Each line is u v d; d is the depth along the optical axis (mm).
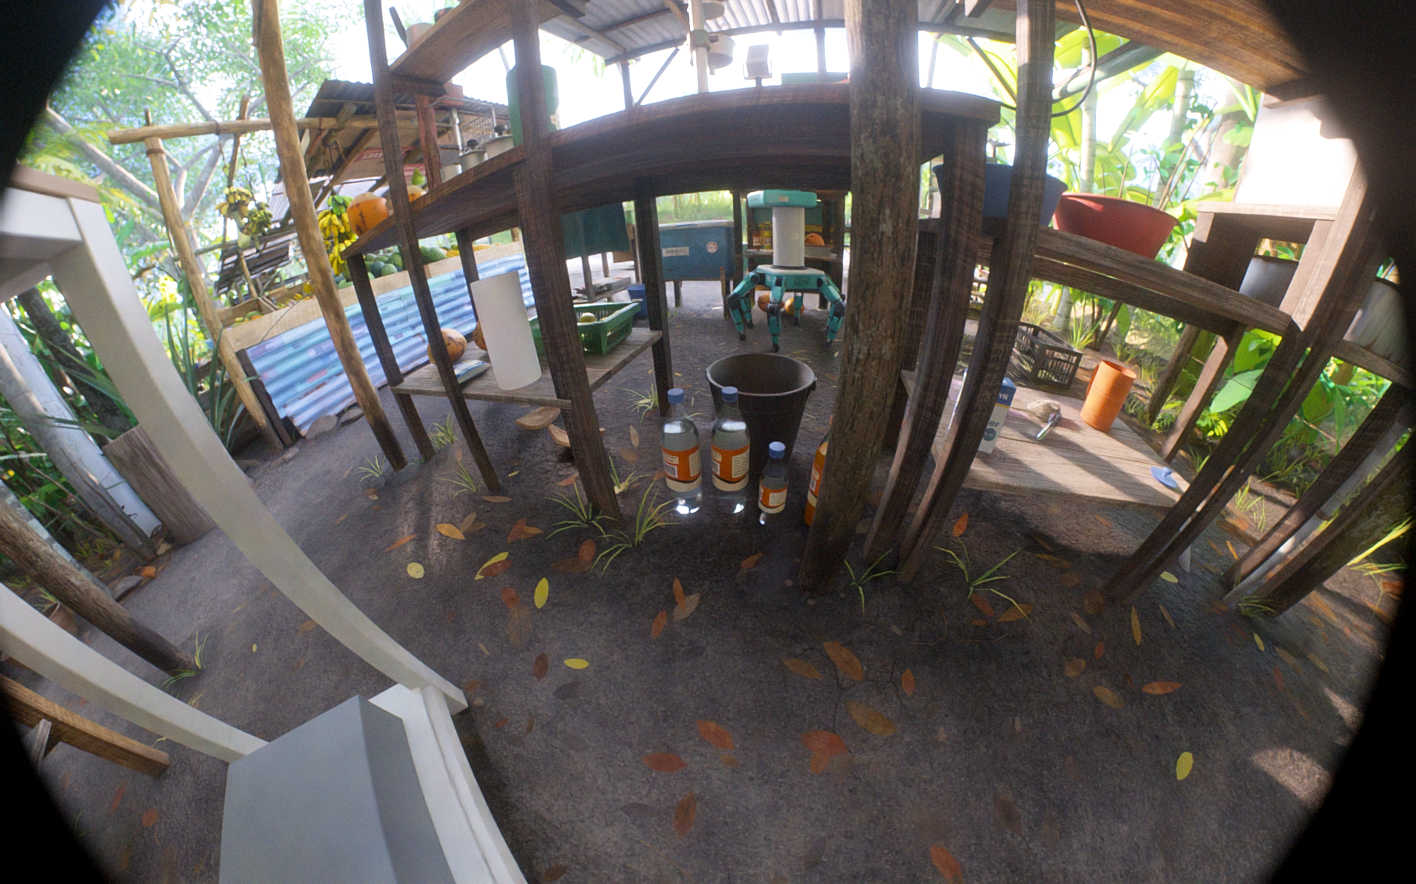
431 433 1267
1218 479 236
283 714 356
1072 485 447
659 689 527
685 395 1441
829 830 300
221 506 160
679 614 654
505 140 502
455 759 304
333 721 233
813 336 2007
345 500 995
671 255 2304
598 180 797
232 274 2580
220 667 378
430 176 700
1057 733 299
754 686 519
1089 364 1611
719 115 365
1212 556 383
